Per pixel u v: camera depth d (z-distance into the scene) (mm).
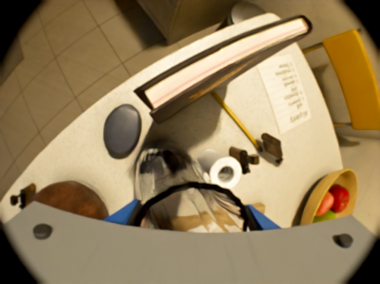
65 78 862
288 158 346
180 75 90
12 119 778
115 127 246
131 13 903
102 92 929
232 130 312
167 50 984
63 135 249
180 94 85
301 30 99
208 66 92
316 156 368
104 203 252
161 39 968
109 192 275
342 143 758
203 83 89
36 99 822
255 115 319
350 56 394
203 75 92
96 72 906
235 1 746
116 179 276
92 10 835
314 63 721
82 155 260
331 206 335
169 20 679
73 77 874
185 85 91
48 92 841
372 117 426
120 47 920
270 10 716
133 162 280
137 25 924
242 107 312
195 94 103
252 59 102
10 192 223
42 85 823
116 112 245
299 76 337
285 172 348
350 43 363
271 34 95
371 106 411
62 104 875
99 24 865
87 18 837
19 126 801
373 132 569
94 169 267
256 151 326
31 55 764
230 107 307
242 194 329
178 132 292
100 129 264
